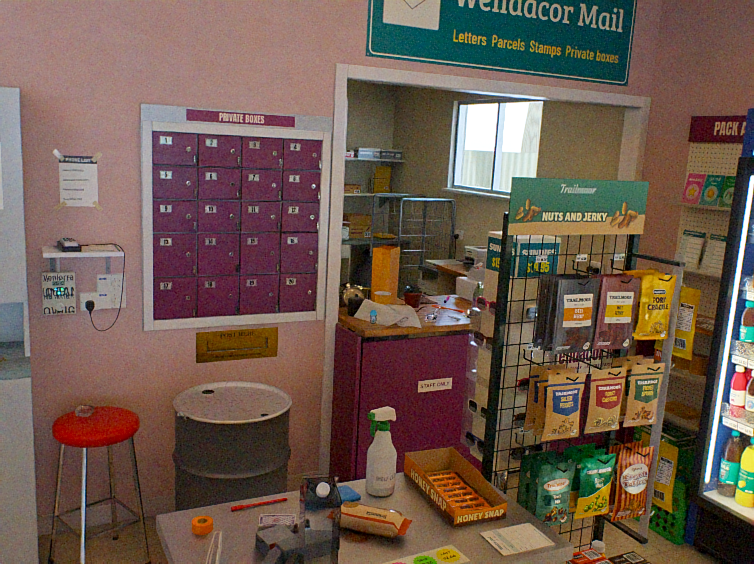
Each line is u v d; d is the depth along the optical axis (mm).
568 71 4009
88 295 3078
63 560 3033
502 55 3799
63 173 2975
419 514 1850
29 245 2973
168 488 3446
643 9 4169
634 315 1996
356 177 7168
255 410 2884
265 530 1663
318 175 3468
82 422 2839
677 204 4023
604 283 1926
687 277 4114
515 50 3829
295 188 3429
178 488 2873
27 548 2795
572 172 4949
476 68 3744
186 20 3075
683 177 4131
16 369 2663
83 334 3136
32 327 3039
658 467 2199
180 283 3272
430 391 3680
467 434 2509
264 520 1749
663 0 4210
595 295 1914
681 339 2102
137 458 3350
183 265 3263
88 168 3014
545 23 3880
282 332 3553
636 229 2193
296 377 3635
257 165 3325
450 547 1703
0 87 2586
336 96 3424
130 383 3268
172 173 3163
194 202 3230
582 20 3984
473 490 1966
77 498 3262
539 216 2017
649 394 2077
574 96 4049
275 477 2876
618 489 2118
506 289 2023
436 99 6492
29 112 2879
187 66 3113
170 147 3138
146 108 3060
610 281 1934
